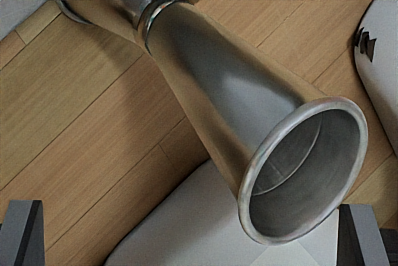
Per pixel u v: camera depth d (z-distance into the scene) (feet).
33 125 1.438
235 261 1.531
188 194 1.629
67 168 1.512
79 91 1.453
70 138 1.487
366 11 1.692
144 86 1.516
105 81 1.470
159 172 1.622
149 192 1.632
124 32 1.293
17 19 1.134
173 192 1.649
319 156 1.194
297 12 1.615
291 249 1.500
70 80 1.435
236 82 1.137
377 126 1.875
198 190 1.625
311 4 1.623
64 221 1.562
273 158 1.217
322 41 1.680
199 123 1.168
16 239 0.791
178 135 1.605
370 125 1.862
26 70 1.385
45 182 1.502
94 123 1.498
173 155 1.621
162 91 1.540
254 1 1.553
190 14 1.234
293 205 1.187
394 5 1.652
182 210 1.617
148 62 1.497
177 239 1.593
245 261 1.524
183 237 1.590
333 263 1.466
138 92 1.515
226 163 1.123
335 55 1.715
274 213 1.177
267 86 1.120
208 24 1.217
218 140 1.134
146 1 1.261
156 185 1.633
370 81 1.692
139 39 1.268
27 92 1.404
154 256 1.594
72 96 1.451
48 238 1.561
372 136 1.881
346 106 1.100
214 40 1.190
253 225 1.122
